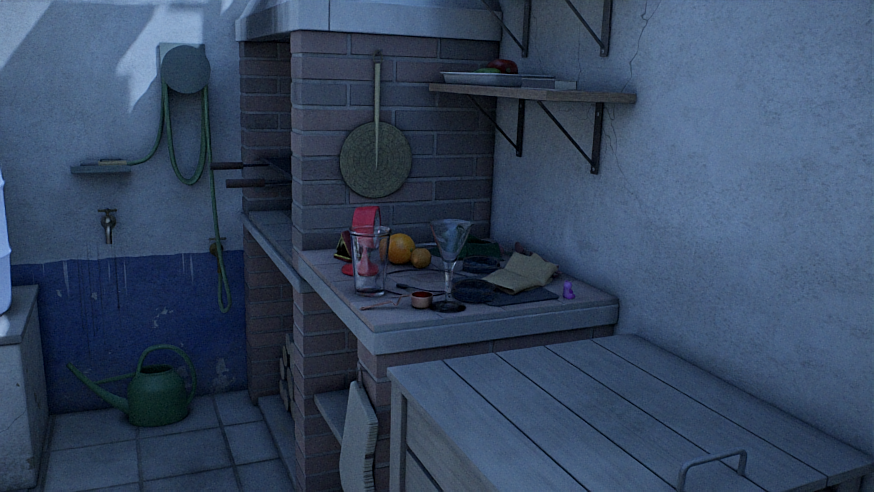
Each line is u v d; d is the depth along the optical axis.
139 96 2.580
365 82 1.844
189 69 2.500
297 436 2.080
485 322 1.425
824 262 1.088
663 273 1.427
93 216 2.607
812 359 1.117
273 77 2.599
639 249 1.490
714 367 1.314
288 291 2.803
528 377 1.272
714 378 1.290
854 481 1.023
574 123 1.675
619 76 1.514
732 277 1.262
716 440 1.062
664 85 1.390
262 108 2.606
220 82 2.684
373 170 1.889
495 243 1.895
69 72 2.469
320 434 2.019
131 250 2.688
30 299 2.403
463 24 1.903
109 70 2.520
